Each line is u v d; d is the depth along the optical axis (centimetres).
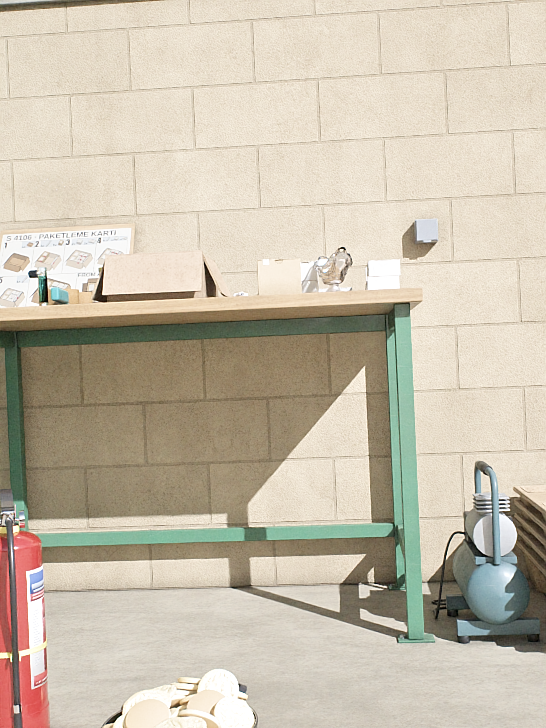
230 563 295.9
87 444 299.0
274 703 193.5
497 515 223.8
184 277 236.4
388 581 292.3
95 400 298.8
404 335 231.1
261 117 294.6
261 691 200.9
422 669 210.6
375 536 285.4
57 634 251.3
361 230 292.4
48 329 289.7
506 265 289.3
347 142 292.6
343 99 292.7
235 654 227.3
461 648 224.4
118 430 298.3
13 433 292.6
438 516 291.1
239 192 295.2
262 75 294.5
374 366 292.3
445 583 288.9
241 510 295.6
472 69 289.8
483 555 229.3
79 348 299.1
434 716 182.8
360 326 285.4
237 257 295.3
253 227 294.9
